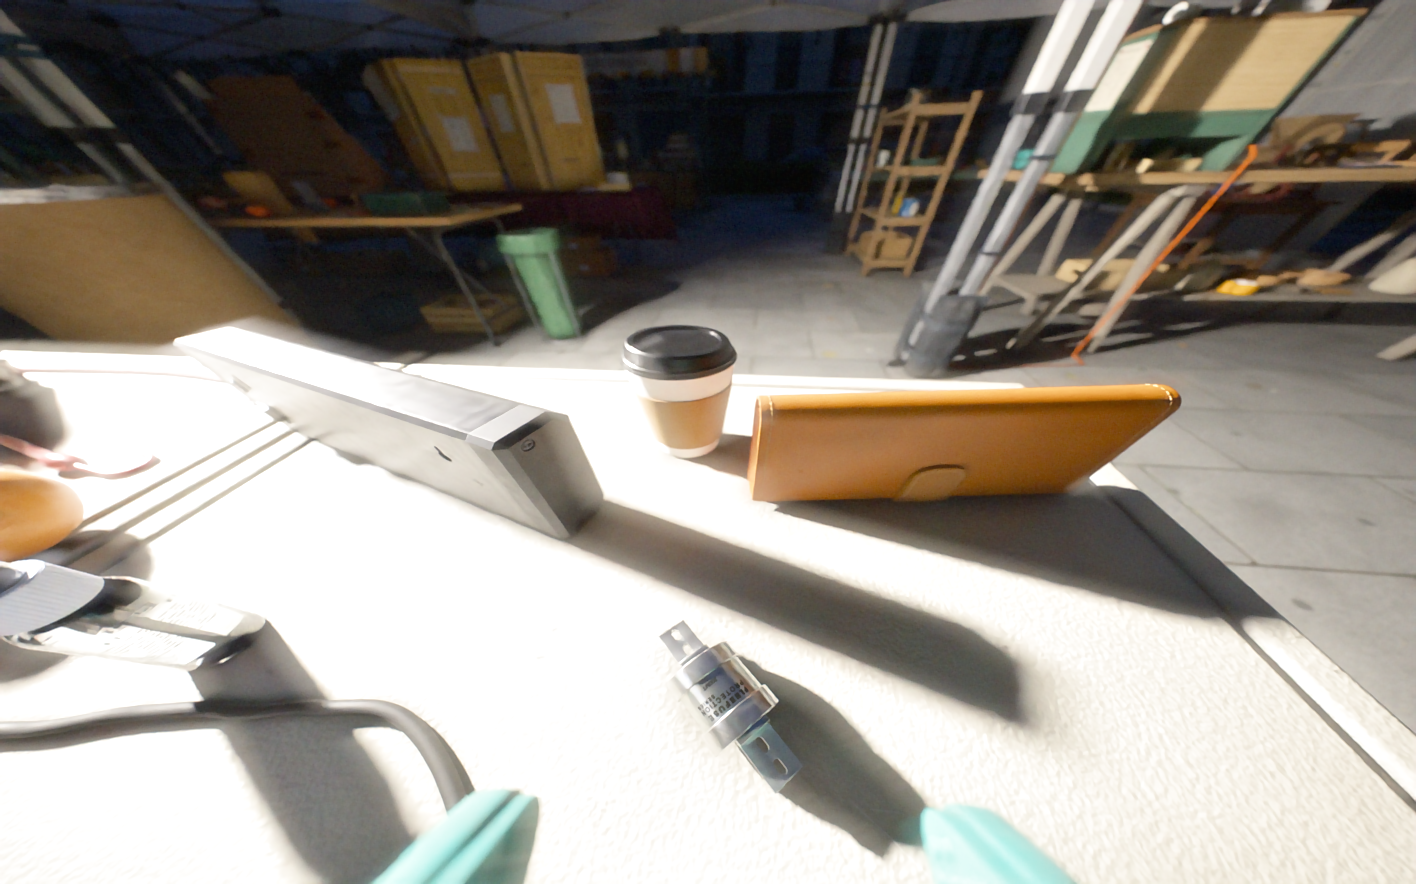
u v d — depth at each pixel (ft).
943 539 0.685
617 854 0.381
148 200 3.788
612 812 0.405
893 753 0.441
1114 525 0.704
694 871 0.371
